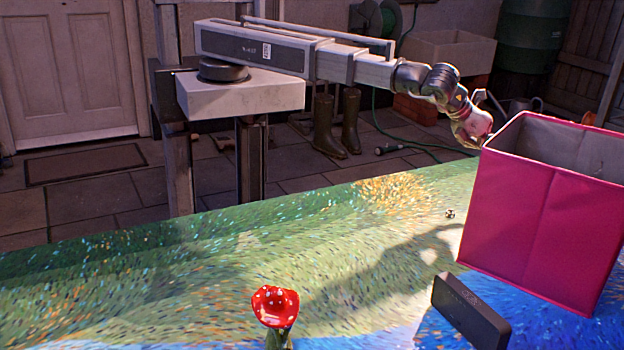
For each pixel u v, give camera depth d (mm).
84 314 897
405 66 1122
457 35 4070
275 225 1182
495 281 1032
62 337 847
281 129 3633
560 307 970
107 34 3073
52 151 3132
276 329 770
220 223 1180
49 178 2801
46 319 883
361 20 3511
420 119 3830
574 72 4203
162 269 1019
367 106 4056
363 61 1164
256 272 1024
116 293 950
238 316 910
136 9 3036
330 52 1195
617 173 1071
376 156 3290
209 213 1217
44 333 854
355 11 3564
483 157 958
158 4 1424
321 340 867
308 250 1099
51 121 3129
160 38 1475
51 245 1075
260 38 1284
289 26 1268
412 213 1259
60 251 1057
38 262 1022
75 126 3209
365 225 1200
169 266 1029
